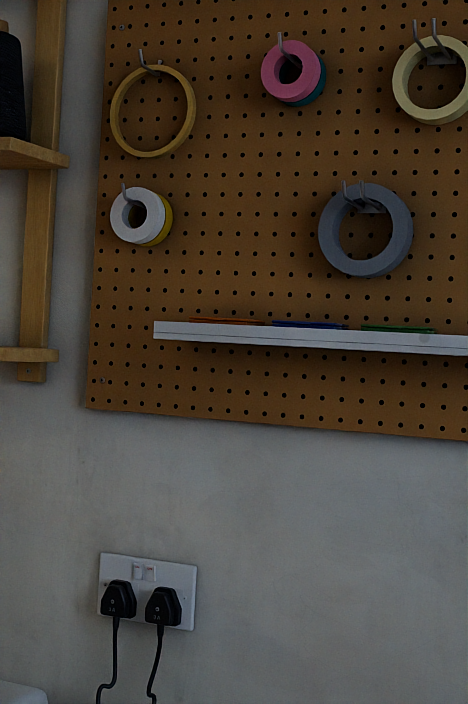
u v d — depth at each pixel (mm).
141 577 1477
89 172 1537
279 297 1392
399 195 1331
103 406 1494
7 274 1590
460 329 1297
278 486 1412
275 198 1397
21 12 1589
